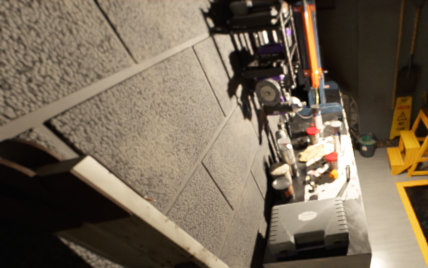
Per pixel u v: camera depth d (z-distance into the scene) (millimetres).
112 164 353
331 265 937
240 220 786
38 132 268
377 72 2710
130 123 392
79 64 319
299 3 1381
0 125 238
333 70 2658
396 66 2562
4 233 233
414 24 2341
